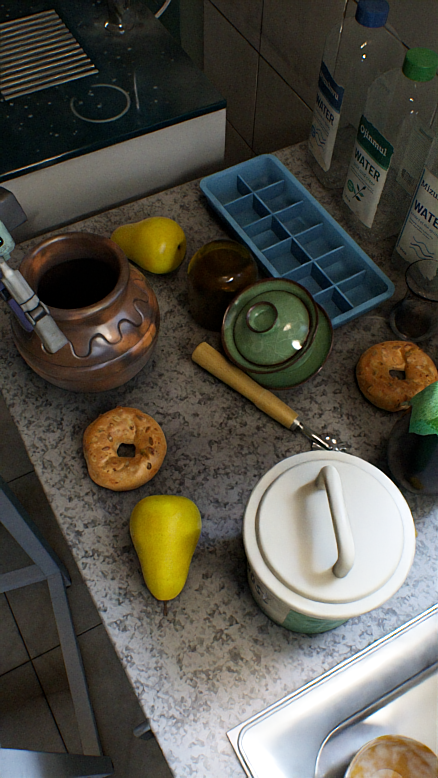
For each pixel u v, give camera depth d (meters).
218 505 0.661
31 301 0.507
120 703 1.328
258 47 1.086
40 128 0.806
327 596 0.482
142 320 0.640
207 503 0.662
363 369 0.715
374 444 0.699
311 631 0.585
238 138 1.298
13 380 0.724
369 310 0.778
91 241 0.630
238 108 1.244
